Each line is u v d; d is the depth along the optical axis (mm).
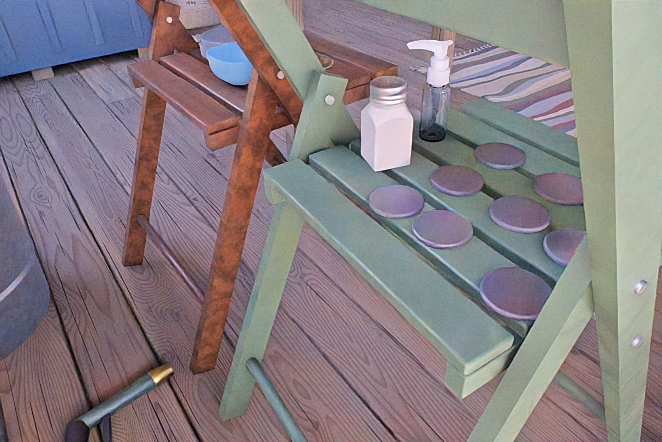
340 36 2474
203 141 1590
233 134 703
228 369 876
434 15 247
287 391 836
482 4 220
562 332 346
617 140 203
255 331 716
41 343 936
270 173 566
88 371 881
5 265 865
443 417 789
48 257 1141
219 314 821
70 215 1275
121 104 1855
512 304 384
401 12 267
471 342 363
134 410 815
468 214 491
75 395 842
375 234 469
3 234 857
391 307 984
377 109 529
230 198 727
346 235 469
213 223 1229
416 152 618
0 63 1965
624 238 264
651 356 872
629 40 171
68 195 1353
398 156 558
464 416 790
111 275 1085
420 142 616
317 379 853
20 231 920
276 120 738
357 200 532
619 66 175
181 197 1329
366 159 577
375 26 2600
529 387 368
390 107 524
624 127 201
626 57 175
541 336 353
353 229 477
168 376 848
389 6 274
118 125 1706
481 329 372
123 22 2154
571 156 577
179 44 955
